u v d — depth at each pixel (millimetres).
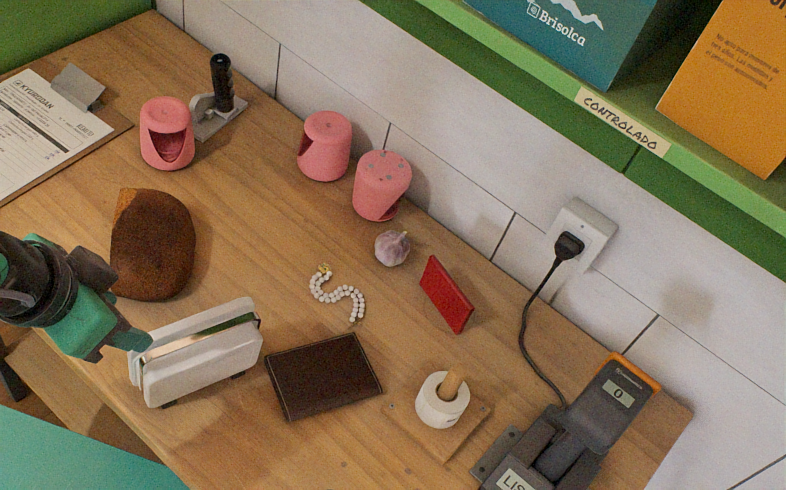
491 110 999
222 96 1188
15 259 523
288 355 980
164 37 1342
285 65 1243
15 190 1083
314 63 1190
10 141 1137
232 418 932
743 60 507
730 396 998
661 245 936
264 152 1211
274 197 1157
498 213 1100
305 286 1067
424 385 929
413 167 1170
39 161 1122
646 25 532
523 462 897
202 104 1199
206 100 1203
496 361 1040
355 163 1227
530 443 914
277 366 968
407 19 998
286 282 1066
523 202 1054
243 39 1281
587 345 1080
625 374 833
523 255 1114
